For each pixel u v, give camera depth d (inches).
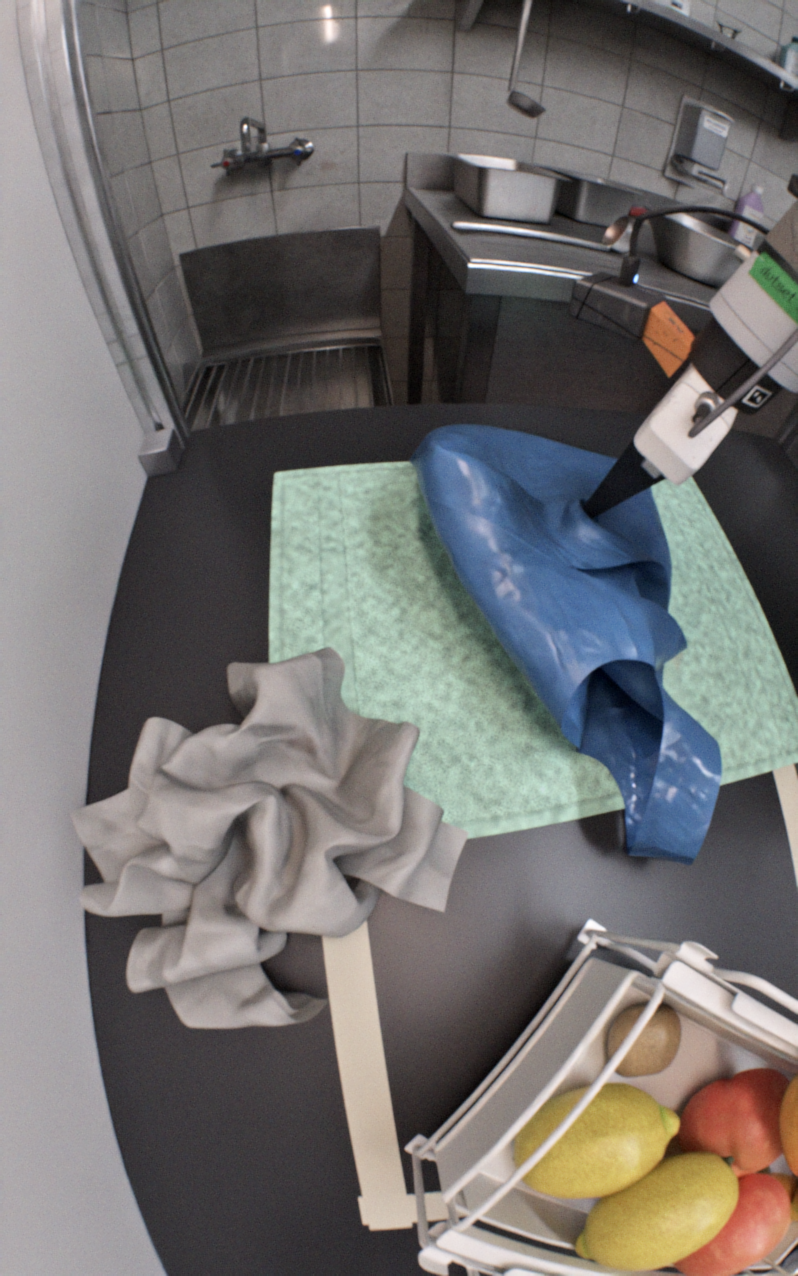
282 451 18.58
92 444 13.28
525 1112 6.33
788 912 10.79
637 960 9.60
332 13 10.24
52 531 11.36
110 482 14.83
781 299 4.41
